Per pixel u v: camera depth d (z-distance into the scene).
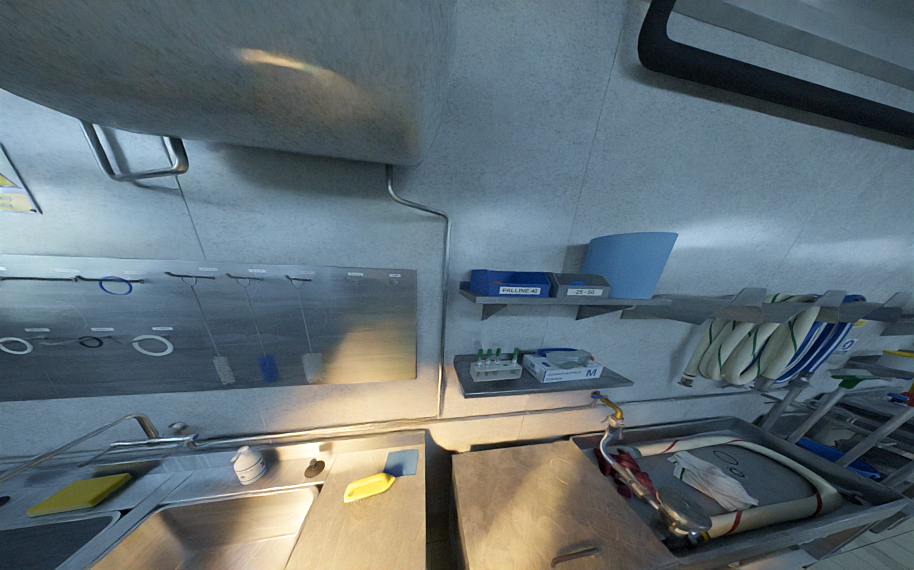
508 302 0.474
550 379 0.629
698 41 0.528
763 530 0.733
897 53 0.584
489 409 0.889
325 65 0.220
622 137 0.582
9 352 0.515
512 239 0.636
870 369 1.213
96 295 0.502
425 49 0.221
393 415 0.813
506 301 0.472
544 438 1.027
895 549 1.053
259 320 0.586
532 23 0.464
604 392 0.974
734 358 0.791
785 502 0.804
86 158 0.427
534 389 0.591
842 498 0.828
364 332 0.651
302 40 0.203
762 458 1.034
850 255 0.909
